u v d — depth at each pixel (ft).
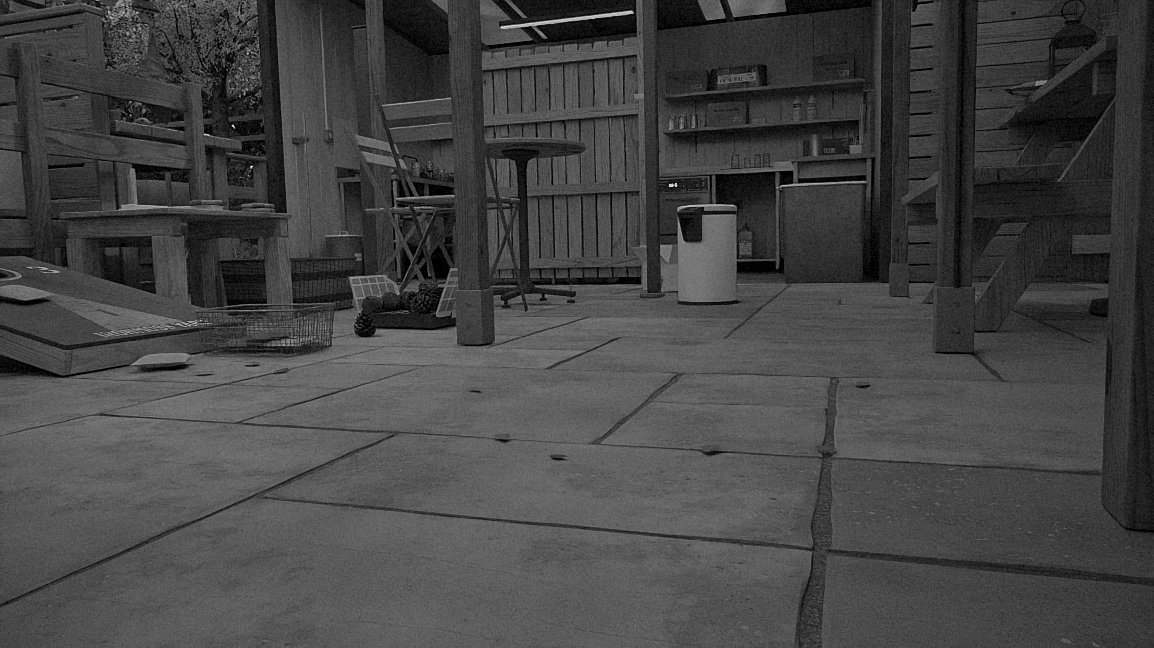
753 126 22.851
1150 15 2.133
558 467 3.065
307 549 2.281
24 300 6.425
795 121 22.472
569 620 1.807
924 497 2.601
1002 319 7.060
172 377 5.628
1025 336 6.779
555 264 17.663
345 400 4.571
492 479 2.933
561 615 1.832
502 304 12.185
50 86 9.712
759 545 2.275
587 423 3.849
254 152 51.058
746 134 23.806
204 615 1.879
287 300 10.115
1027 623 1.751
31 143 8.508
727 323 8.459
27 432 3.919
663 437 3.509
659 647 1.676
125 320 6.614
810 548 2.231
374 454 3.338
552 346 6.828
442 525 2.450
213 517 2.579
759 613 1.818
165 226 8.376
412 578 2.061
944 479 2.792
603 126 17.129
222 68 37.483
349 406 4.399
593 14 22.303
